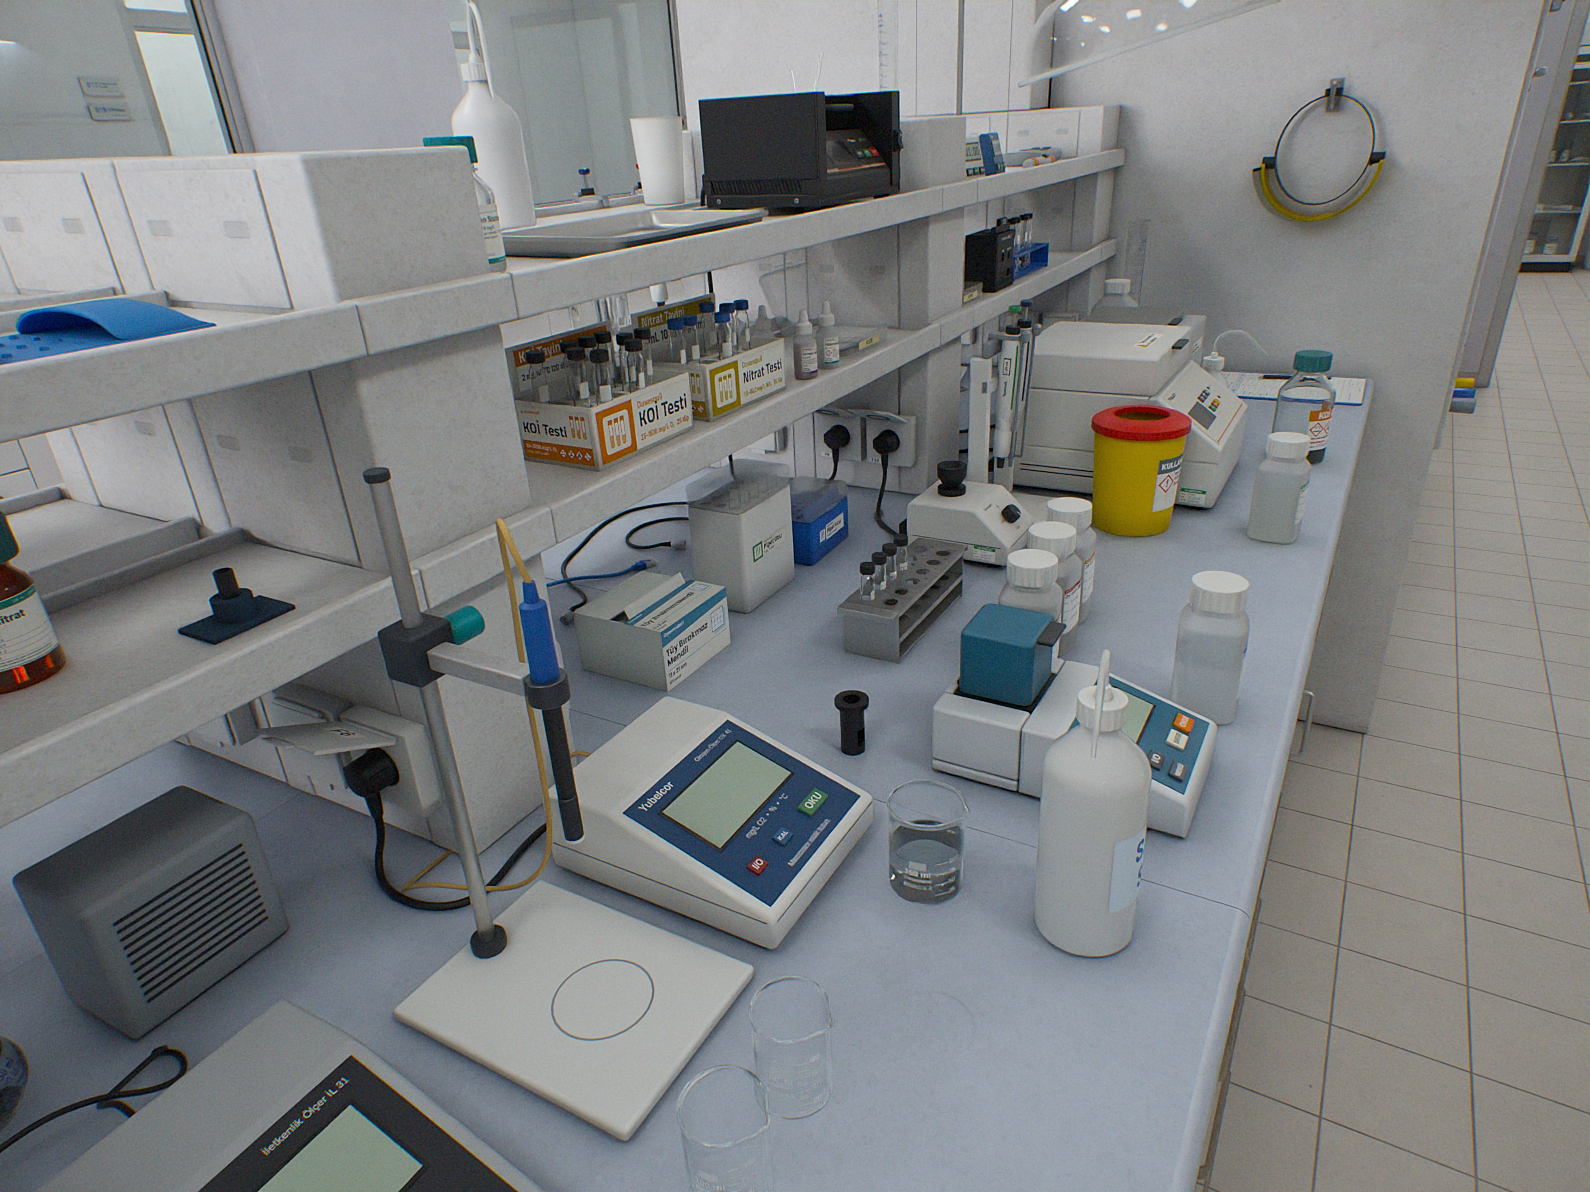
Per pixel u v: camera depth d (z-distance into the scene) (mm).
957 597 1286
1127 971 725
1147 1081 644
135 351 549
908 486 1654
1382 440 2242
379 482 595
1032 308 2366
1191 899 787
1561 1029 1721
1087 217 2227
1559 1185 1485
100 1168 535
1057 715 898
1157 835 857
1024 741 885
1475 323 5218
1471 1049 1691
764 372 1186
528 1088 653
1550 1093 1616
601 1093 639
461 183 737
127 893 683
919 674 1123
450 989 723
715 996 704
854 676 1126
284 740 757
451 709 817
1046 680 948
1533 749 2432
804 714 1059
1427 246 2066
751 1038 688
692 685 1126
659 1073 650
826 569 1400
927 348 1487
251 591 696
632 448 1006
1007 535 1354
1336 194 2106
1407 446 2223
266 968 771
